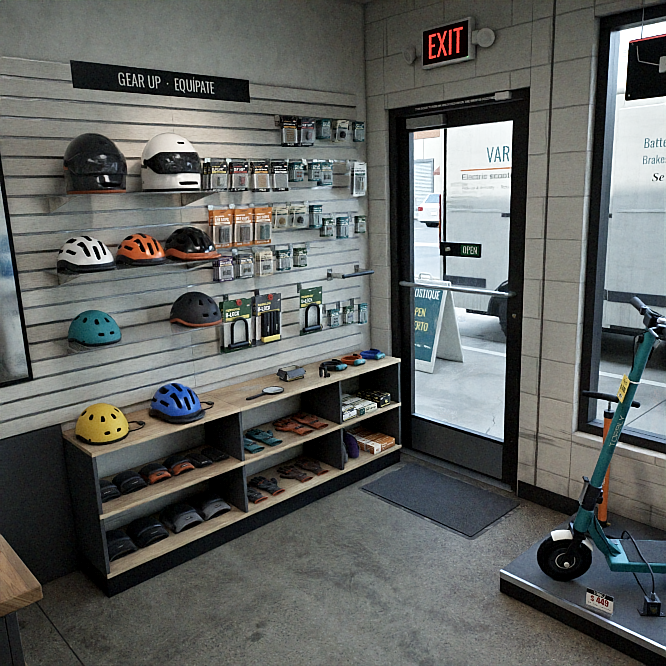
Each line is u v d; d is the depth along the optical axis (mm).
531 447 3345
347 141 3692
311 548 3028
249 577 2816
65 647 2415
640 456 2918
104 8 2666
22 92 2478
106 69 2686
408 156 3696
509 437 3519
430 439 3959
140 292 2947
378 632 2438
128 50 2760
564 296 3057
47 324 2678
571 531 2475
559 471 3246
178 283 3065
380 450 3817
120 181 2478
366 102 3773
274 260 3460
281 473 3575
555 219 3022
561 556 2509
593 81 2805
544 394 3232
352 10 3604
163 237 2977
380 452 3815
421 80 3452
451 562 2877
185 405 2862
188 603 2651
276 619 2532
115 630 2500
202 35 2990
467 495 3479
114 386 2913
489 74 3144
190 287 3113
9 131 2466
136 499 2732
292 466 3607
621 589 2489
